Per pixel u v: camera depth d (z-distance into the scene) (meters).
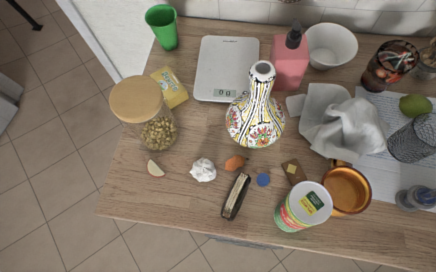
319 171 0.608
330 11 0.724
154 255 1.383
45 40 2.009
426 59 0.661
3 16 2.099
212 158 0.628
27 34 2.033
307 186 0.417
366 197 0.528
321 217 0.398
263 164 0.619
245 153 0.631
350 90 0.694
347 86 0.699
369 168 0.608
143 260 1.375
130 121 0.482
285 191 0.592
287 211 0.431
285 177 0.605
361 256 0.535
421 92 0.685
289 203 0.406
